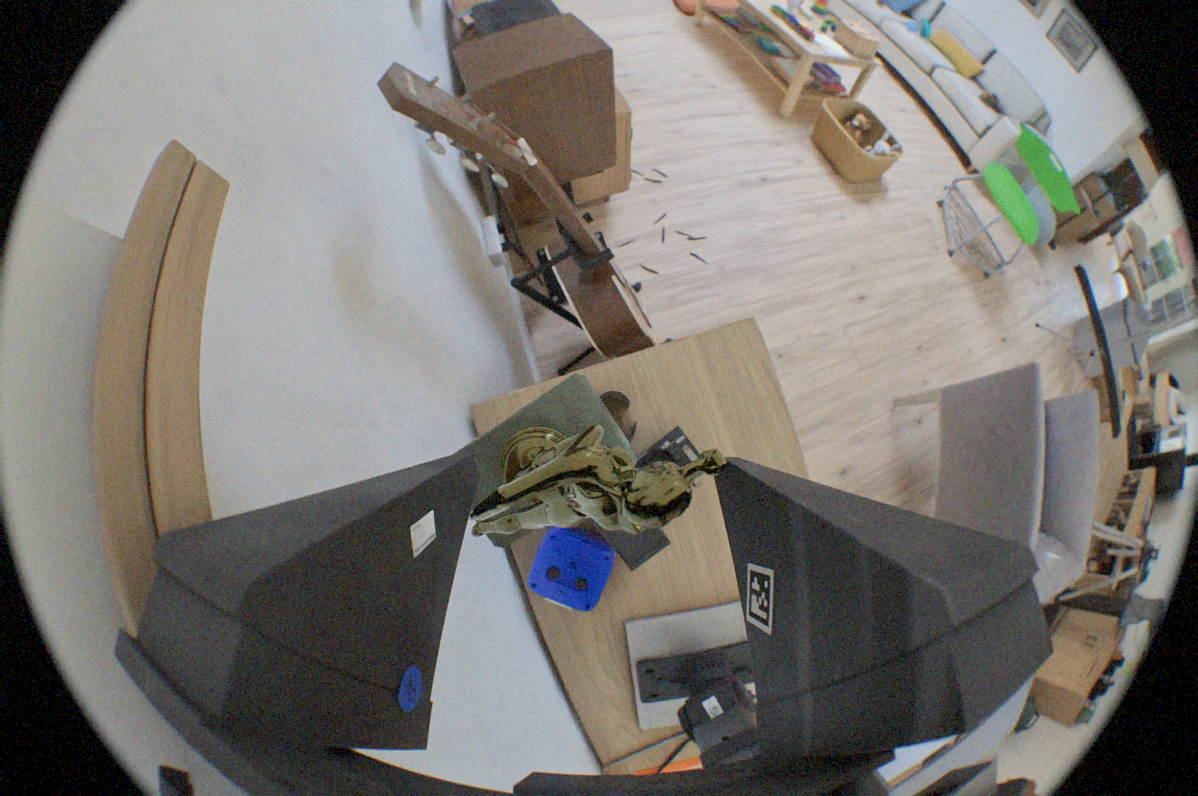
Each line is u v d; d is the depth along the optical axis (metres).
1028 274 1.260
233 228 0.150
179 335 0.052
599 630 0.447
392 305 0.381
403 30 0.558
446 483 0.092
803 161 1.415
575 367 1.308
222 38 0.085
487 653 0.318
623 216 1.397
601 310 0.703
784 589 0.065
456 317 0.607
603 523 0.100
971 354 1.220
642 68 1.563
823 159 1.416
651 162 1.439
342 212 0.299
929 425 1.189
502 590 0.425
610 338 0.720
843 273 1.315
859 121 1.256
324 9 0.220
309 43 0.210
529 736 0.299
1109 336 0.752
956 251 1.307
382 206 0.397
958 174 1.391
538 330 1.337
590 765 0.392
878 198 1.370
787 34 1.046
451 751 0.183
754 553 0.083
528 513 0.142
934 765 0.347
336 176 0.290
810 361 1.265
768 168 1.413
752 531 0.086
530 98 0.503
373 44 0.388
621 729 0.414
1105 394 1.037
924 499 1.141
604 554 0.412
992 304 1.249
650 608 0.449
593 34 0.459
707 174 1.416
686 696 0.402
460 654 0.273
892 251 1.321
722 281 1.332
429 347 0.460
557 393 0.211
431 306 0.503
